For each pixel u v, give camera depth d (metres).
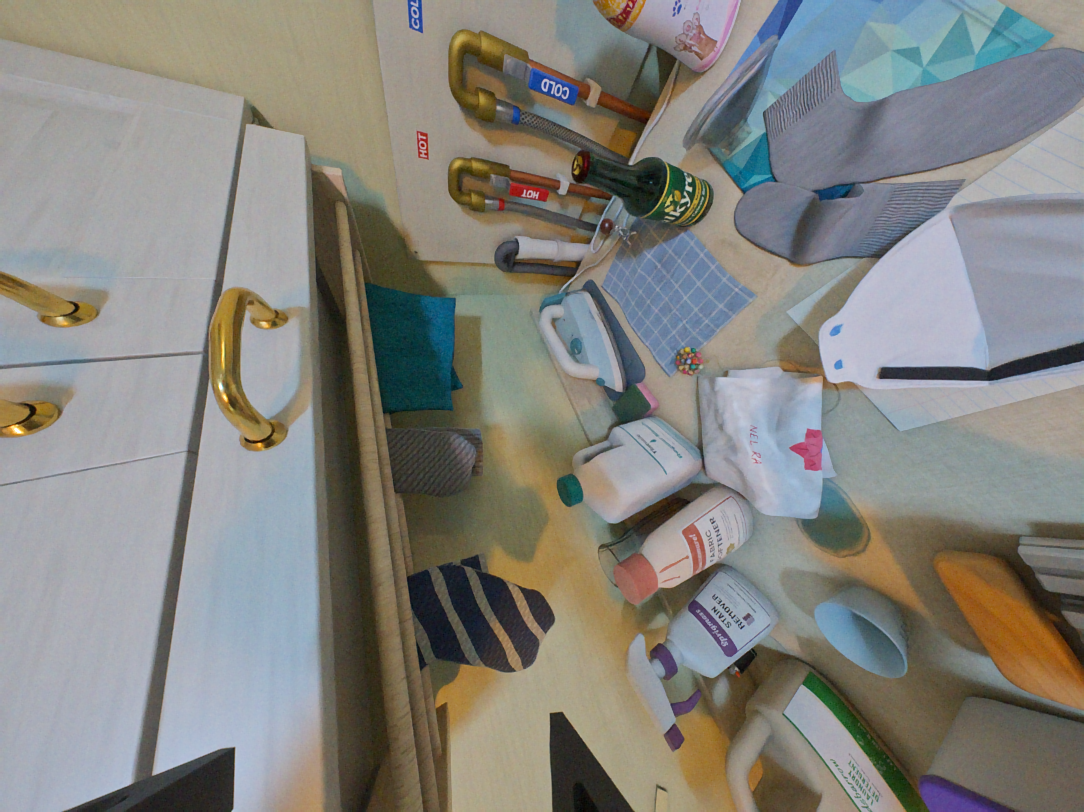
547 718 0.367
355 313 0.280
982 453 0.232
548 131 0.433
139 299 0.178
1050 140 0.187
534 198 0.472
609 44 0.394
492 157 0.461
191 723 0.106
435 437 0.357
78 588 0.115
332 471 0.356
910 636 0.288
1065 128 0.182
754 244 0.348
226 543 0.133
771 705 0.342
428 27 0.324
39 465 0.129
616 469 0.401
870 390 0.281
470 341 0.645
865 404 0.287
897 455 0.274
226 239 0.226
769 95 0.309
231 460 0.149
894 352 0.241
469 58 0.357
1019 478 0.219
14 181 0.192
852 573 0.321
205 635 0.118
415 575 0.281
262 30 0.295
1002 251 0.199
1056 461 0.205
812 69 0.275
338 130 0.379
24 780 0.093
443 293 0.687
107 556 0.122
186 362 0.169
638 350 0.554
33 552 0.116
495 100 0.377
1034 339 0.193
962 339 0.223
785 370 0.343
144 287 0.183
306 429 0.169
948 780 0.208
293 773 0.108
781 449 0.344
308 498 0.152
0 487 0.122
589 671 0.407
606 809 0.057
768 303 0.346
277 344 0.188
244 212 0.235
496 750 0.338
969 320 0.221
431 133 0.406
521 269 0.647
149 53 0.283
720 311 0.398
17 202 0.186
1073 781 0.186
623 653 0.432
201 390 0.167
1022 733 0.218
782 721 0.326
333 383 0.440
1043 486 0.211
